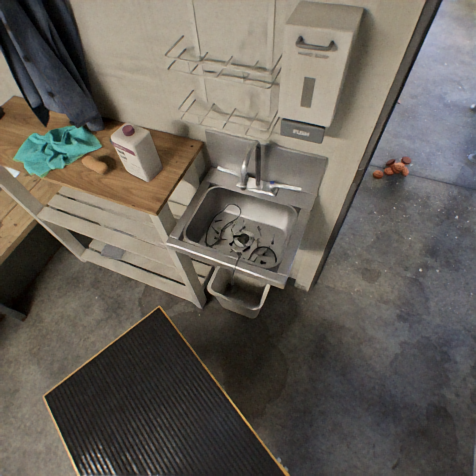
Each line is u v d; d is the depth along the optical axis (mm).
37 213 1513
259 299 1758
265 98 834
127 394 968
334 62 585
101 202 1527
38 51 826
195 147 1052
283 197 1061
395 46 616
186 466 863
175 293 1725
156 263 1832
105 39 882
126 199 948
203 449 881
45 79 874
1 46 835
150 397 960
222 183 1111
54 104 939
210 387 964
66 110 957
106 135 1112
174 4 723
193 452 879
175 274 1787
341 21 557
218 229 1152
